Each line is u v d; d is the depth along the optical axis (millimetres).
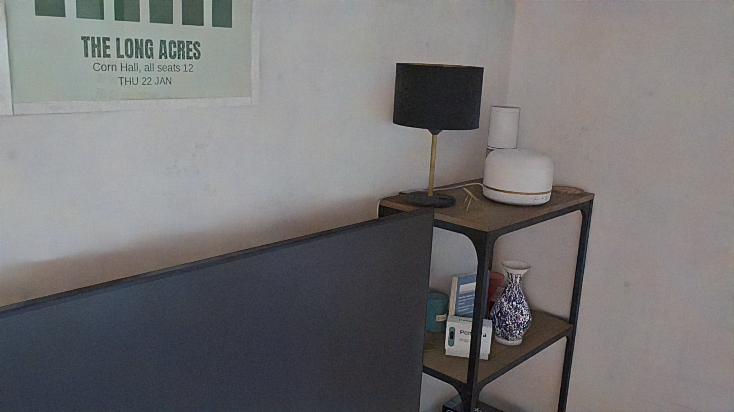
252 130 1469
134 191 1286
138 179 1288
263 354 1306
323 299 1405
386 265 1543
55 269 1201
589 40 2022
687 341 1956
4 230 1122
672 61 1875
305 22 1521
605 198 2058
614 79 1988
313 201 1651
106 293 1031
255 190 1508
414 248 1612
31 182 1140
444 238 2117
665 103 1903
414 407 1750
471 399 1693
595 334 2143
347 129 1691
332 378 1477
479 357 1680
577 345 2191
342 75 1641
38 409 986
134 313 1075
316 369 1431
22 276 1159
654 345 2022
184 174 1362
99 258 1259
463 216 1658
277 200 1563
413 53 1826
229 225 1472
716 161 1836
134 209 1294
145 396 1121
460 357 1840
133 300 1069
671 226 1940
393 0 1725
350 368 1518
